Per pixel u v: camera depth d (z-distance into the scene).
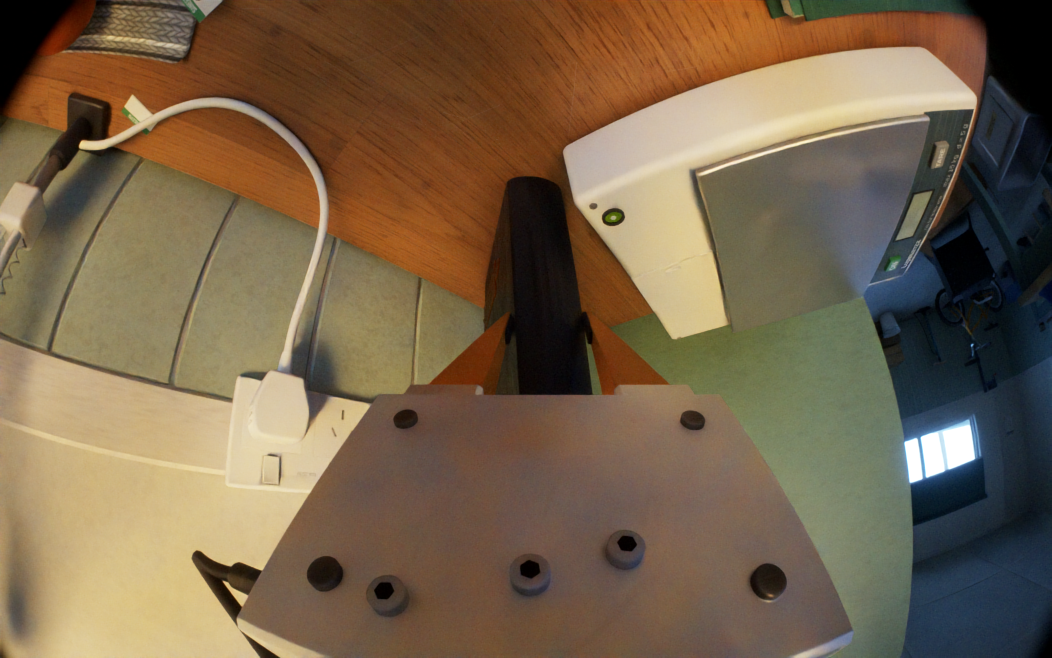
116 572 0.083
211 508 0.150
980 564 0.789
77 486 0.076
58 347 0.073
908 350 2.212
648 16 0.101
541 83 0.147
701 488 0.057
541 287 0.185
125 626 0.073
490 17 0.106
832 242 0.163
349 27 0.097
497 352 0.146
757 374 0.367
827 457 0.292
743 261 0.196
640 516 0.054
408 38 0.112
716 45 0.109
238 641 0.131
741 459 0.063
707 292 0.253
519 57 0.130
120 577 0.084
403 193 0.219
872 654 0.176
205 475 0.153
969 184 0.377
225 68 0.089
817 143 0.098
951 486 1.576
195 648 0.106
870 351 0.273
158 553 0.112
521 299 0.184
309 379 0.228
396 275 0.316
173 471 0.135
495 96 0.154
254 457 0.177
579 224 0.266
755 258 0.192
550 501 0.058
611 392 0.116
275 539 0.180
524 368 0.172
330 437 0.225
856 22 0.053
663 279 0.237
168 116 0.090
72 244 0.076
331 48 0.105
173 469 0.136
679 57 0.122
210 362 0.167
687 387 0.102
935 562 1.397
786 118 0.102
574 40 0.120
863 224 0.139
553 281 0.188
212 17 0.055
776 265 0.197
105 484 0.094
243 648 0.132
